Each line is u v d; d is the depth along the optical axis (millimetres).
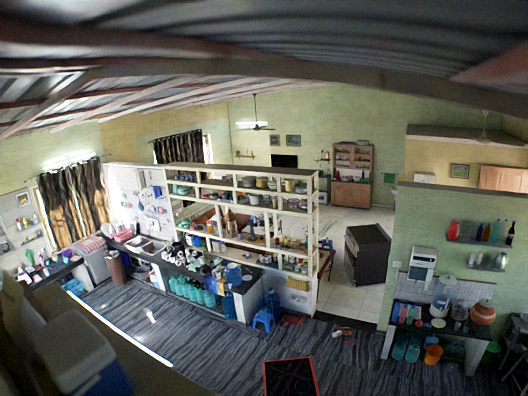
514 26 301
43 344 877
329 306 4569
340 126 8236
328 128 8431
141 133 6791
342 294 4831
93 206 5679
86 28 522
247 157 9908
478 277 2881
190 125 8348
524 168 4443
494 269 2634
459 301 3074
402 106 7194
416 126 6871
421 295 3319
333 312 4417
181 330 4192
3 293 1067
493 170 4672
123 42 620
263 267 4404
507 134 5541
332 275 5409
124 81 2440
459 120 6538
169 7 427
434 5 291
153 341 3930
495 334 2937
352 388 2992
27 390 991
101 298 4910
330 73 867
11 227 4088
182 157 8031
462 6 272
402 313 3227
